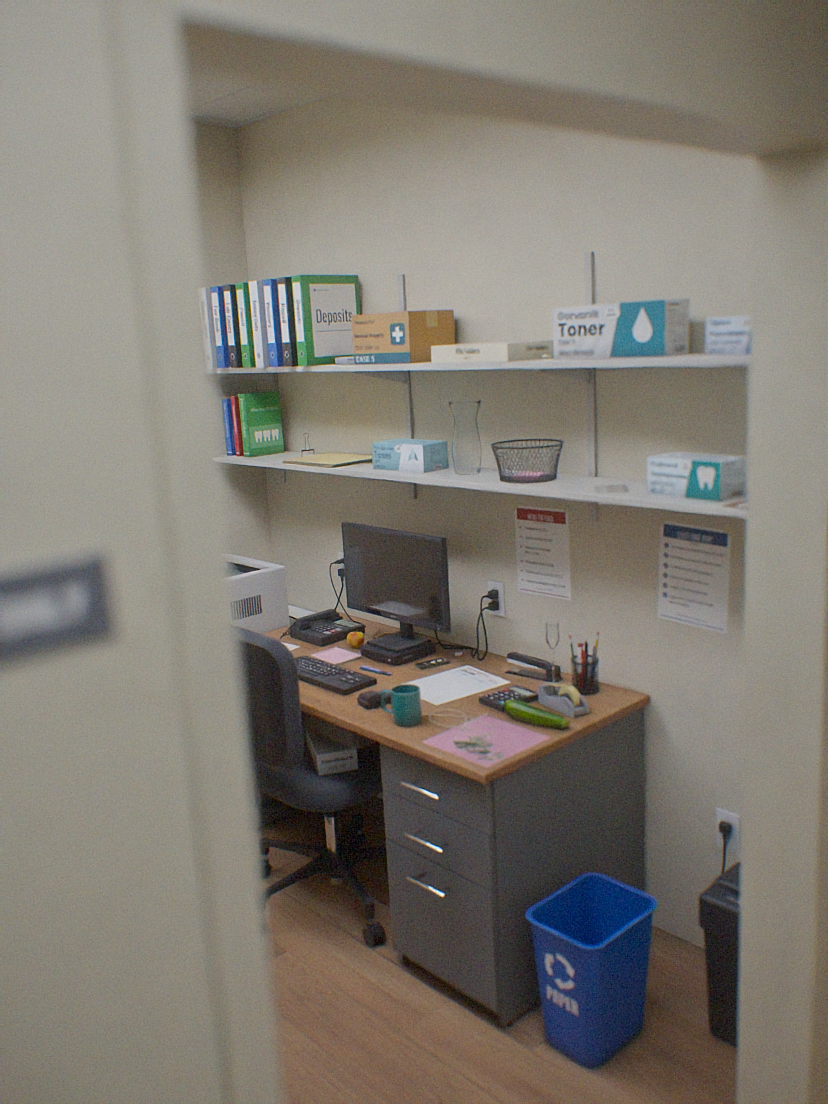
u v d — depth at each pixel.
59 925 0.777
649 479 2.493
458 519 3.301
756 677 1.734
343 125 3.359
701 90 1.207
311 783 2.986
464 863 2.541
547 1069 2.442
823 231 1.508
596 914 2.642
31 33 0.683
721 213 2.421
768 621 1.697
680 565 2.693
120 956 0.818
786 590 1.662
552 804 2.606
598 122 1.225
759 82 1.315
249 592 3.615
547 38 1.013
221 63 0.880
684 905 2.900
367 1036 2.591
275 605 3.701
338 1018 2.666
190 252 0.771
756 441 1.652
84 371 0.737
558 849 2.648
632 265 2.632
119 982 0.820
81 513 0.749
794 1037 1.813
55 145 0.703
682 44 1.190
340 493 3.748
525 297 2.918
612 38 1.101
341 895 3.254
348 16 0.845
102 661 0.775
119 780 0.798
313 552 3.948
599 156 2.645
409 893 2.742
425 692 2.954
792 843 1.742
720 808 2.745
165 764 0.825
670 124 1.262
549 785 2.587
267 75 0.927
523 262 2.900
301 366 3.316
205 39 0.808
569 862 2.690
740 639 2.601
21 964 0.760
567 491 2.611
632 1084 2.379
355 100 3.294
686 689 2.755
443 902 2.636
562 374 2.701
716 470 2.334
